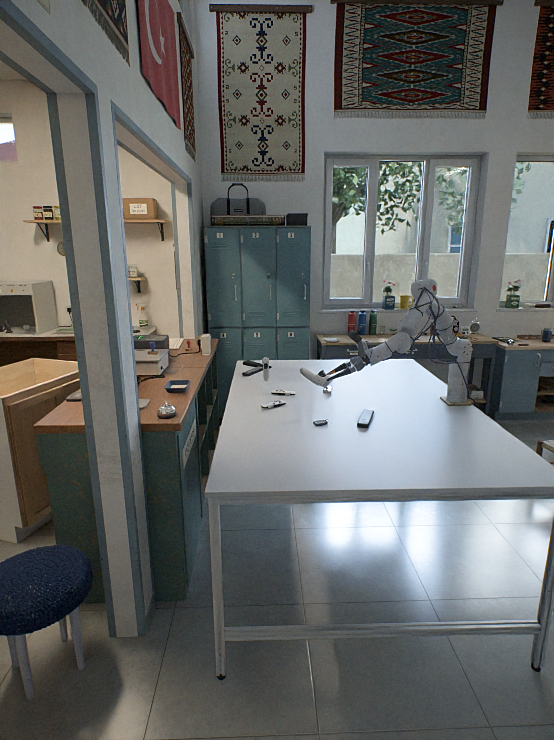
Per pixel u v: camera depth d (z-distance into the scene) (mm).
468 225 4452
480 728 1609
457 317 4549
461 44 3943
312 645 1948
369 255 4491
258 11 3823
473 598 2203
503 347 4253
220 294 4007
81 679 1799
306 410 2364
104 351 1681
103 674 1820
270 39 3890
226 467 1755
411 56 3953
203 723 1630
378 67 3965
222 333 4092
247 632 1745
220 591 1692
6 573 1748
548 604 1752
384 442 1973
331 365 3262
